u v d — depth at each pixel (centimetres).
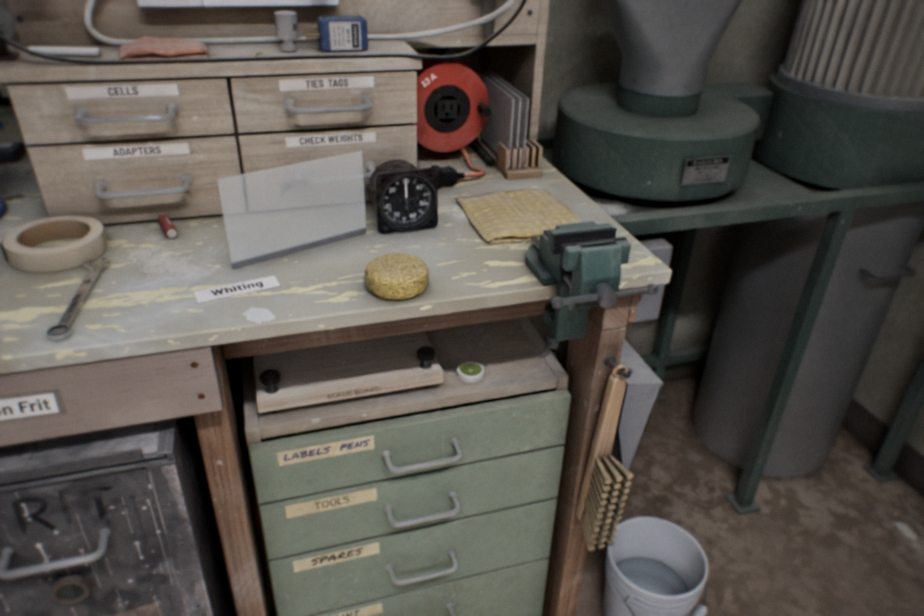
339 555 105.7
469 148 121.9
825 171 142.5
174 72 84.0
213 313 74.7
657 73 126.2
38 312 73.9
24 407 70.7
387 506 103.1
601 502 100.6
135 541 82.8
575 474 108.7
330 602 110.7
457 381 101.5
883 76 132.7
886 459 182.9
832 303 156.7
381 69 90.7
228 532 92.6
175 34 93.0
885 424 188.5
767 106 151.2
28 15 87.6
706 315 208.3
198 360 73.7
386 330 90.3
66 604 84.8
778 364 154.8
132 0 89.8
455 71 106.7
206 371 74.6
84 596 82.7
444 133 111.3
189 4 88.9
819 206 130.4
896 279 157.5
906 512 175.9
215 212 94.5
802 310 145.8
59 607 84.7
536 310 95.8
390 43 98.0
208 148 90.0
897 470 186.5
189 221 93.7
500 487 108.5
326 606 110.9
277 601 107.0
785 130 146.9
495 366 104.9
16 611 83.2
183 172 90.6
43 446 77.6
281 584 105.3
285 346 87.1
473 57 132.3
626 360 106.3
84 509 78.4
